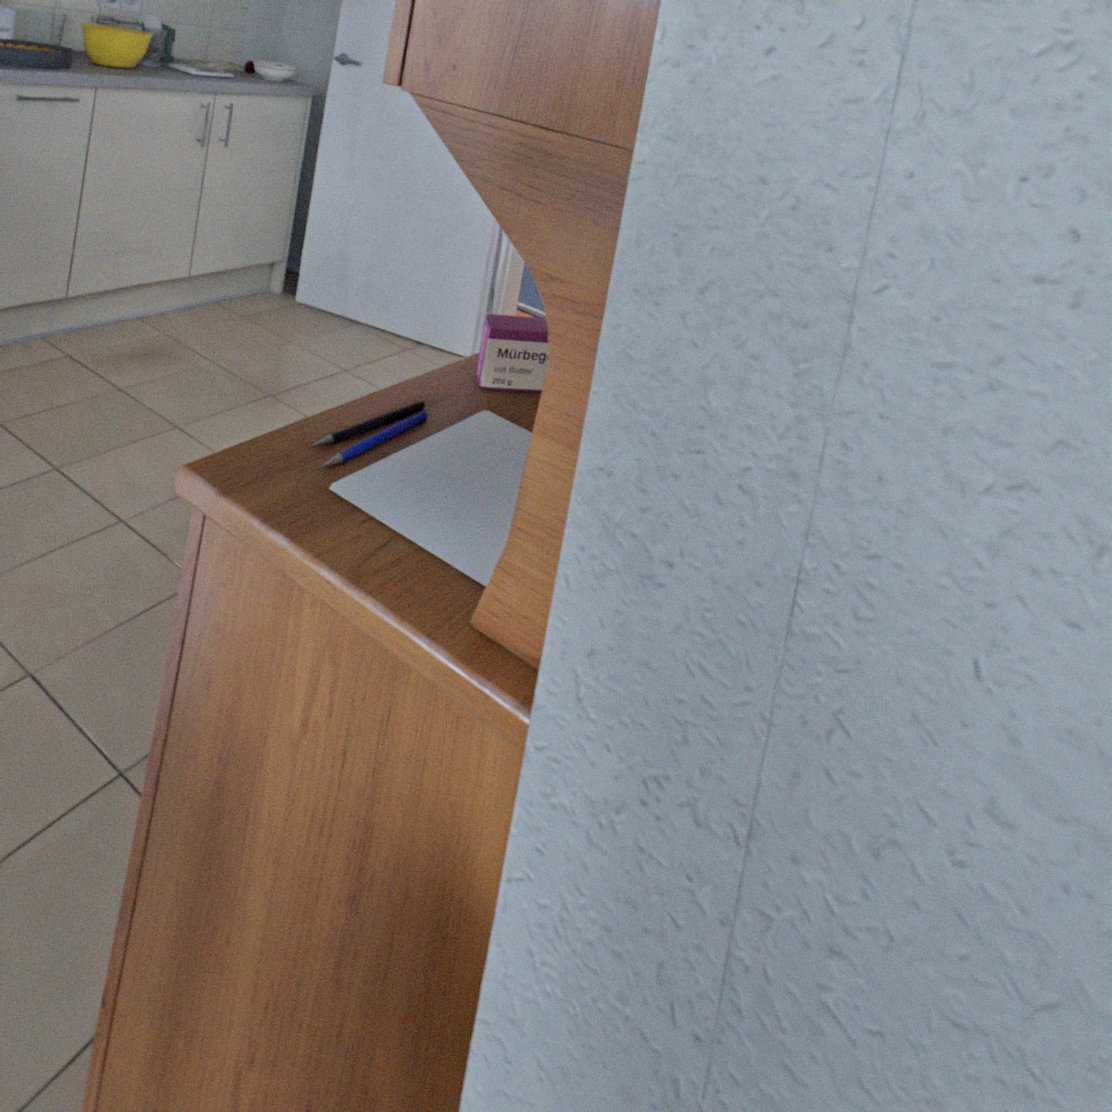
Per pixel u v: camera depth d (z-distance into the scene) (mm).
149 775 704
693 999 303
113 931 1112
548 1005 333
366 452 755
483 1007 349
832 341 284
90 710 1403
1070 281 249
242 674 649
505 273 3133
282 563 613
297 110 3284
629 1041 315
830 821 280
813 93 290
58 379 2413
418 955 550
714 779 301
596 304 520
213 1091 642
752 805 294
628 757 319
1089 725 244
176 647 694
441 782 545
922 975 265
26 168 2459
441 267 3123
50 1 2926
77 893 1147
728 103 306
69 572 1690
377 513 661
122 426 2231
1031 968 250
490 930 522
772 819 290
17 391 2315
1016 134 258
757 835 292
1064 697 247
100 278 2716
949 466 264
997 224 259
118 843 1212
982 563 259
